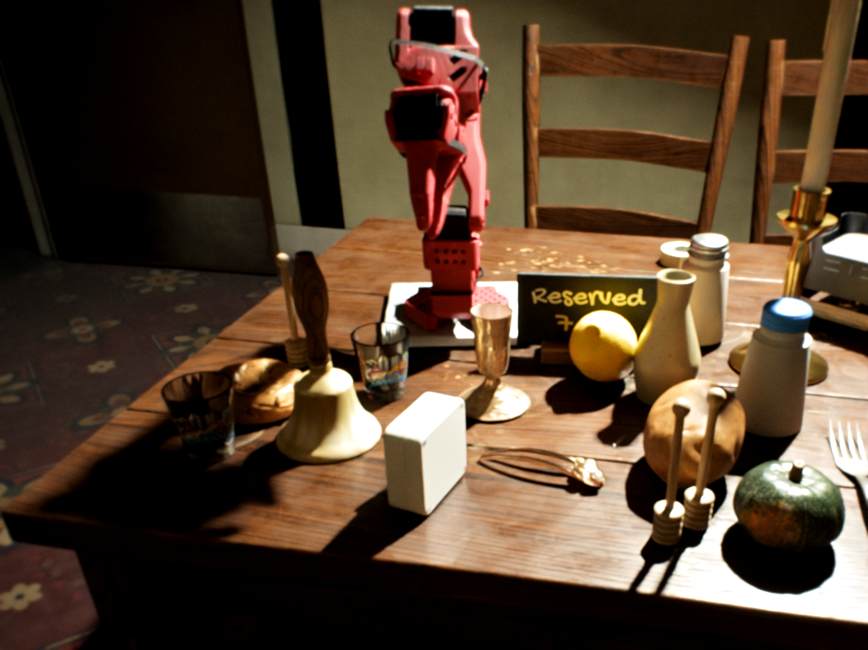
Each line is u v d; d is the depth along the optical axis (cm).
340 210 304.6
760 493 52.8
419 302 83.2
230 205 287.7
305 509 57.3
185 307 273.5
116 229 299.3
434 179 57.5
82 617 147.8
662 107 267.1
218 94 268.2
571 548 54.1
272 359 77.9
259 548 54.0
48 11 262.0
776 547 52.6
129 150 282.8
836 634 49.5
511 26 262.2
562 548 54.1
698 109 265.5
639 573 52.1
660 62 139.7
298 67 280.0
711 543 55.0
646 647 58.8
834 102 65.7
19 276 296.0
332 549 53.6
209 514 56.6
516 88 271.6
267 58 280.2
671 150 144.2
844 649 50.0
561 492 59.7
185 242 297.9
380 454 63.7
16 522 56.7
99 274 298.8
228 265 300.1
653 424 59.5
